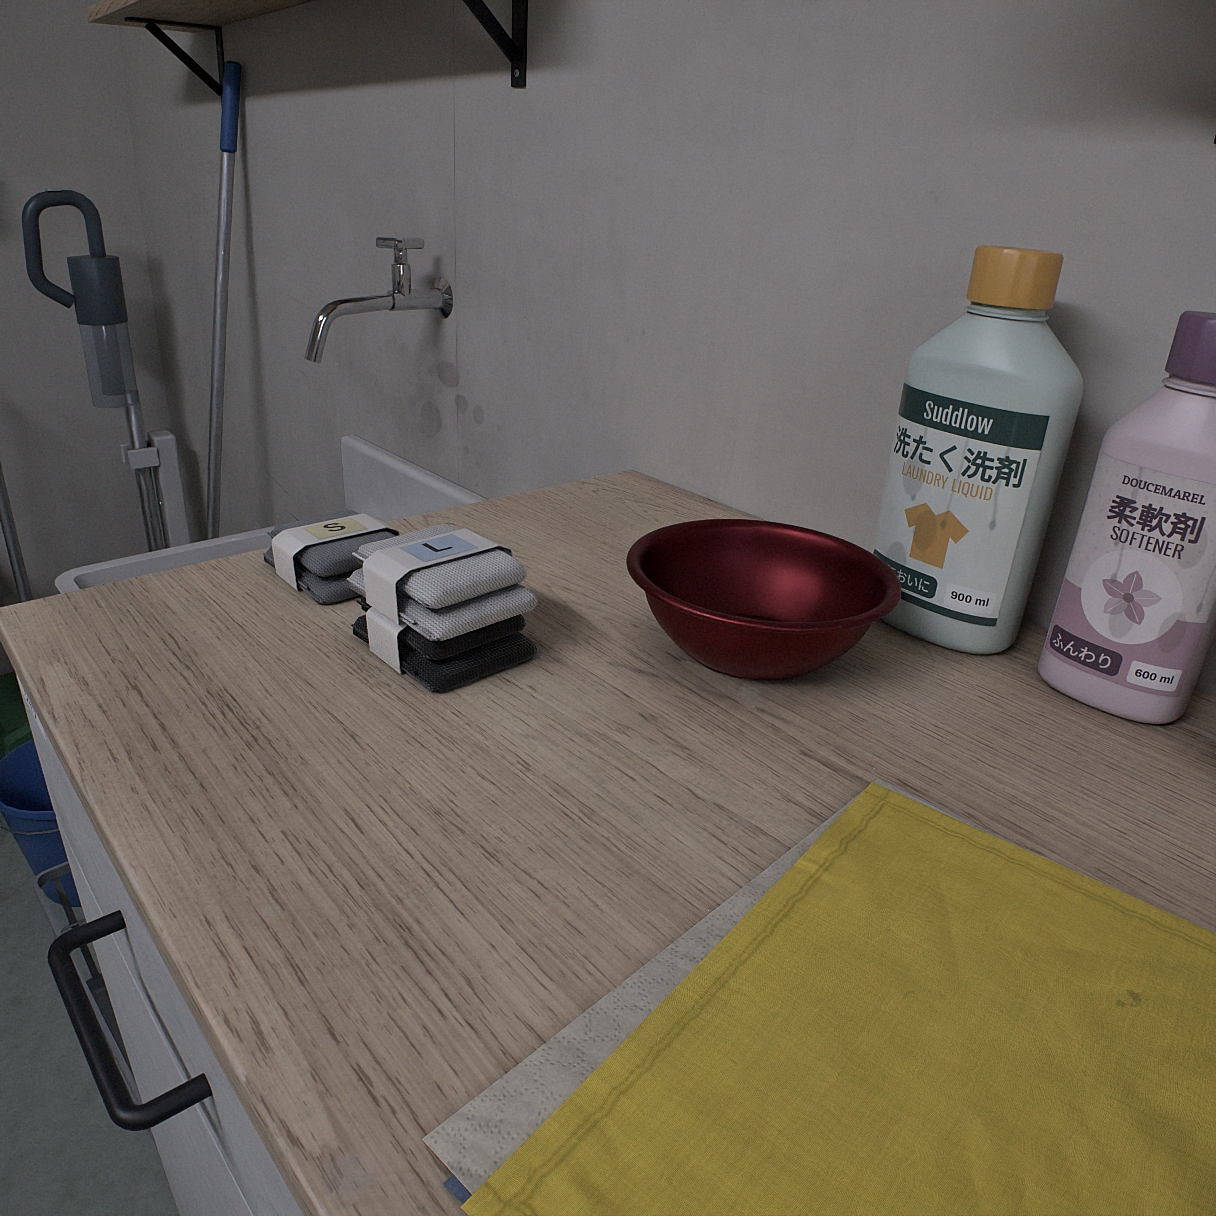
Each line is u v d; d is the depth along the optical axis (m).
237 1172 0.380
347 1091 0.274
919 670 0.542
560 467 0.976
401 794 0.409
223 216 1.376
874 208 0.626
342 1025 0.296
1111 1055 0.293
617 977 0.322
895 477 0.566
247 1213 0.397
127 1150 1.106
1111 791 0.439
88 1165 1.083
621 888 0.363
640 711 0.485
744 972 0.321
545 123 0.855
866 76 0.604
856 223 0.640
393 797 0.407
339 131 1.149
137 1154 1.102
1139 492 0.460
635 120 0.770
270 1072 0.278
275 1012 0.299
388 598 0.488
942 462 0.532
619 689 0.504
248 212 1.426
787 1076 0.282
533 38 0.837
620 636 0.562
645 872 0.372
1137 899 0.363
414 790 0.413
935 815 0.408
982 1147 0.262
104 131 1.739
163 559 1.182
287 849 0.372
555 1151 0.256
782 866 0.374
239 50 1.311
